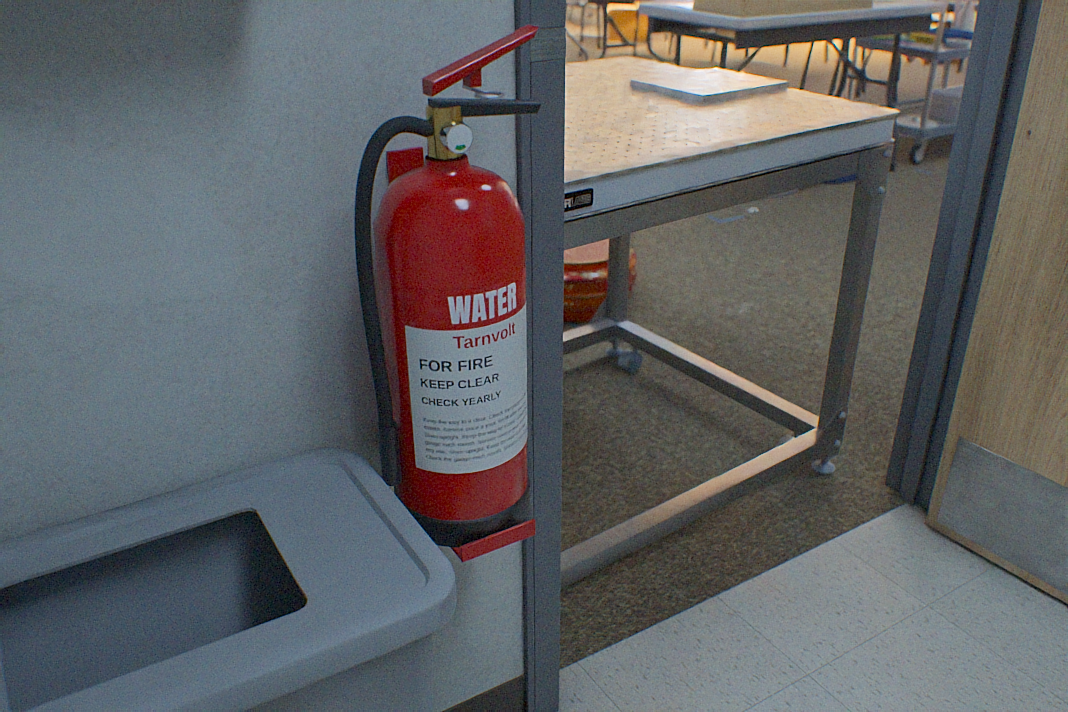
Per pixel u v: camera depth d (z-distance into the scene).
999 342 1.591
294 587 1.013
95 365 0.855
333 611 0.772
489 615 1.278
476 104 0.837
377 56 0.882
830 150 1.568
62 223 0.791
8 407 0.827
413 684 0.830
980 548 1.736
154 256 0.845
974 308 1.672
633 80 1.837
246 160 0.855
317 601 0.783
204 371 0.916
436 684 1.277
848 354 1.855
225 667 0.707
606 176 1.277
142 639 0.936
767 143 1.462
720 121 1.562
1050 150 1.426
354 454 0.977
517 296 0.884
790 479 1.991
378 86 0.894
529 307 1.086
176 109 0.804
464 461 0.924
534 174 1.016
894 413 2.236
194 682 0.693
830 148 1.566
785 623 1.599
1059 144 1.412
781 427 2.183
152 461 0.924
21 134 0.747
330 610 0.774
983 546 1.728
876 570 1.721
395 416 0.937
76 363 0.845
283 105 0.853
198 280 0.876
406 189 0.834
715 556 1.764
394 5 0.871
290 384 0.973
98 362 0.856
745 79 1.845
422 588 0.798
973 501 1.720
